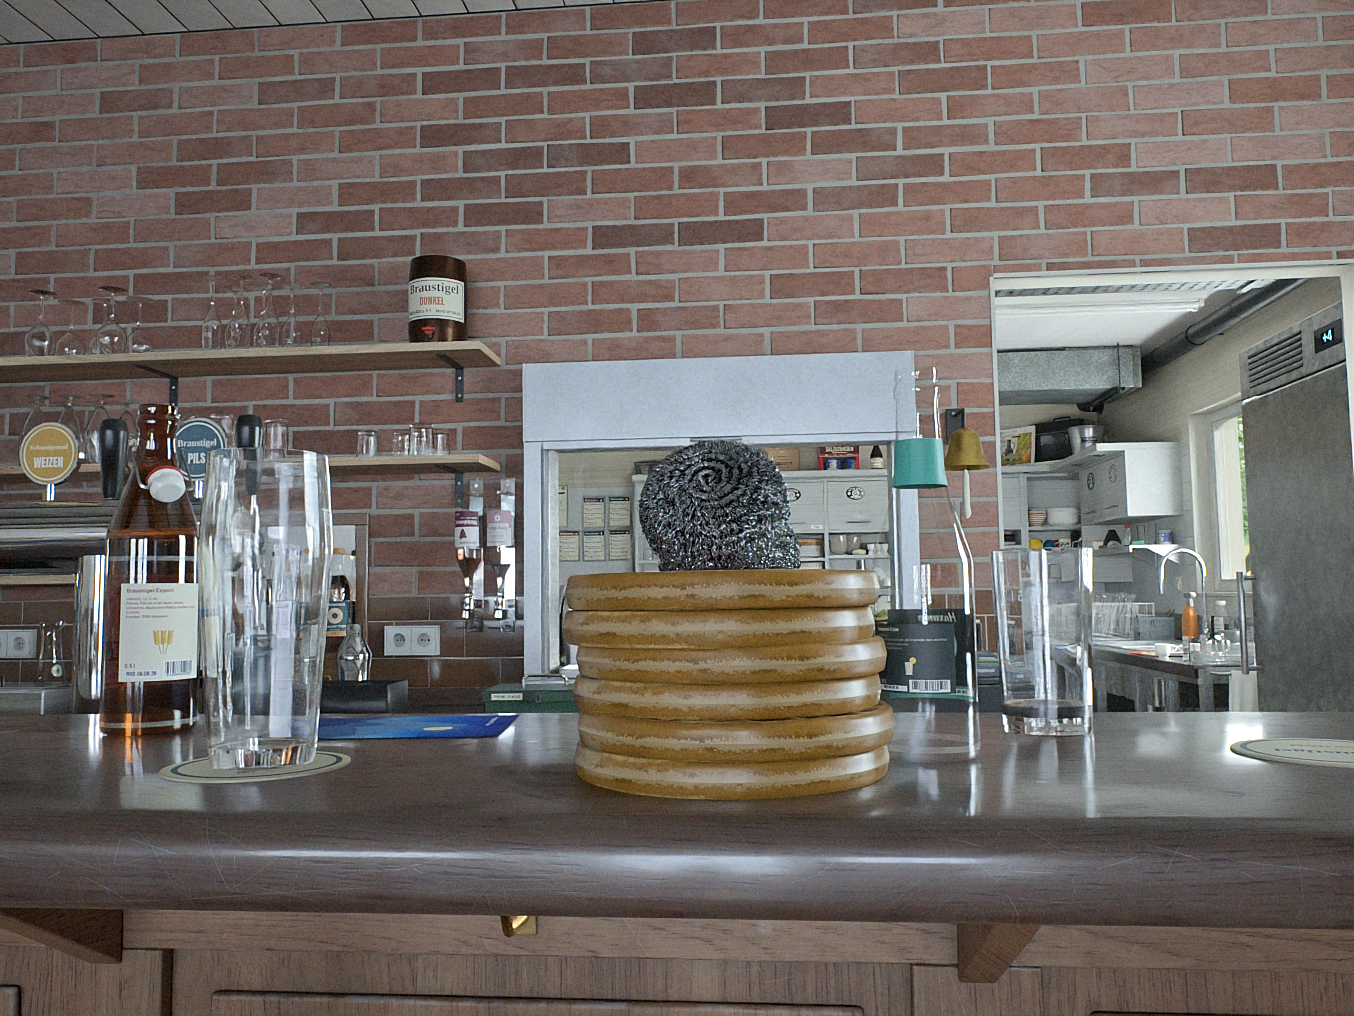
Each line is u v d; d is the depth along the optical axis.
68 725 0.843
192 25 3.089
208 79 3.109
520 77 3.014
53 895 0.485
